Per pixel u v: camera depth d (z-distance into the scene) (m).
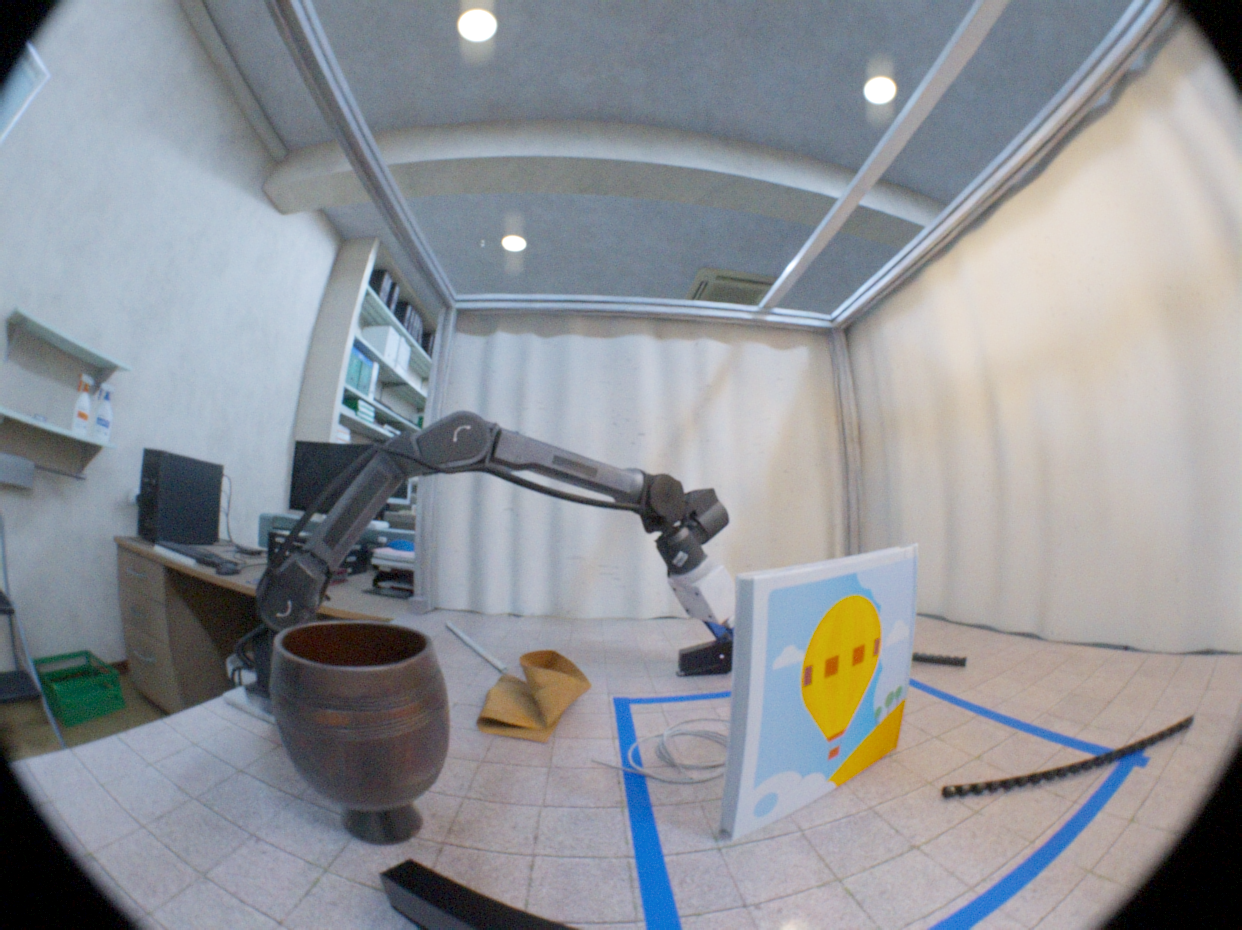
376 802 0.152
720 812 0.216
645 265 3.717
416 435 0.427
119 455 0.999
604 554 0.995
